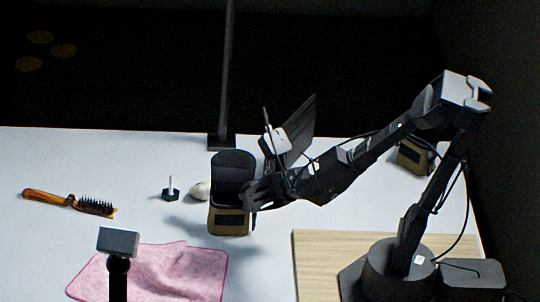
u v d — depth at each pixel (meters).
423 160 2.500
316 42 4.391
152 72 4.202
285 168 2.176
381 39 4.423
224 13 4.522
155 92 4.110
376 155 2.029
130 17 4.476
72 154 2.542
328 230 2.367
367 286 2.191
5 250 2.306
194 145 2.582
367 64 4.292
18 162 2.514
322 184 2.088
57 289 2.229
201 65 4.247
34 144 2.563
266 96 4.116
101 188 2.459
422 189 2.495
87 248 2.319
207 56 4.293
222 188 2.321
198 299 2.210
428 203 2.068
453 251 2.334
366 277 2.190
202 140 2.596
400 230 2.151
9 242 2.323
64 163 2.517
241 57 4.296
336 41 4.401
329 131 3.975
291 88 4.159
